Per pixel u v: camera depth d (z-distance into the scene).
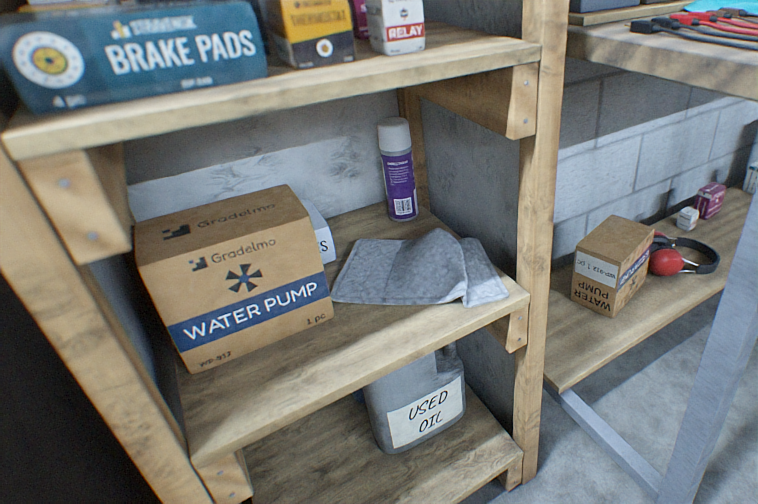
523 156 0.618
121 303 0.600
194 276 0.539
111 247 0.370
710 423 0.644
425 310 0.685
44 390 0.556
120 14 0.341
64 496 0.512
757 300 0.527
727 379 0.596
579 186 1.348
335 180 0.898
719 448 1.046
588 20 0.617
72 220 0.348
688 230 1.457
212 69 0.388
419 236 0.855
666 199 1.654
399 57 0.480
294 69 0.446
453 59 0.469
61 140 0.324
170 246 0.536
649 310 1.158
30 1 0.452
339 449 0.934
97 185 0.348
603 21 0.633
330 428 0.974
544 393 1.181
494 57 0.495
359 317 0.675
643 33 0.561
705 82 0.477
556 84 0.561
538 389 0.848
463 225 0.898
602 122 1.285
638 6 0.685
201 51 0.378
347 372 0.590
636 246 1.098
